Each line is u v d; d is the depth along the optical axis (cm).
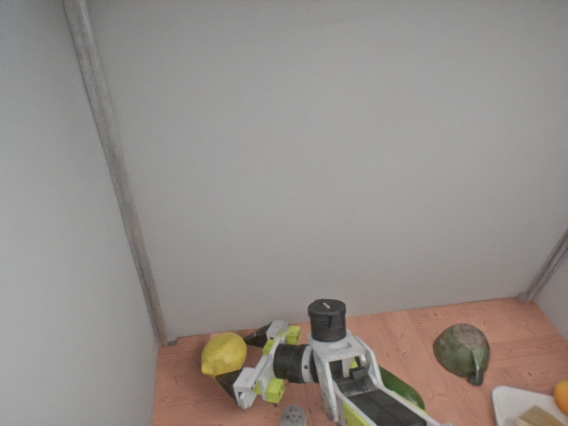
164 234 68.5
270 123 58.6
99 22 46.6
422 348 88.0
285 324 76.8
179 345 86.1
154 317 79.6
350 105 58.9
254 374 63.0
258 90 55.1
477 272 91.3
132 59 49.8
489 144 68.1
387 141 64.1
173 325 84.7
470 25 54.4
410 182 70.5
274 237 73.4
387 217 75.1
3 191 28.4
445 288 93.2
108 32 47.4
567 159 73.5
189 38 49.4
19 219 30.3
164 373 81.0
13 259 29.0
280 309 87.5
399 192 71.6
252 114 57.2
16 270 29.3
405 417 44.0
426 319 94.1
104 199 53.5
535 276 96.4
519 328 93.2
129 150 57.5
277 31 50.6
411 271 86.9
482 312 96.4
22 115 32.1
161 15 47.2
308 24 50.7
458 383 82.0
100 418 45.3
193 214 66.8
